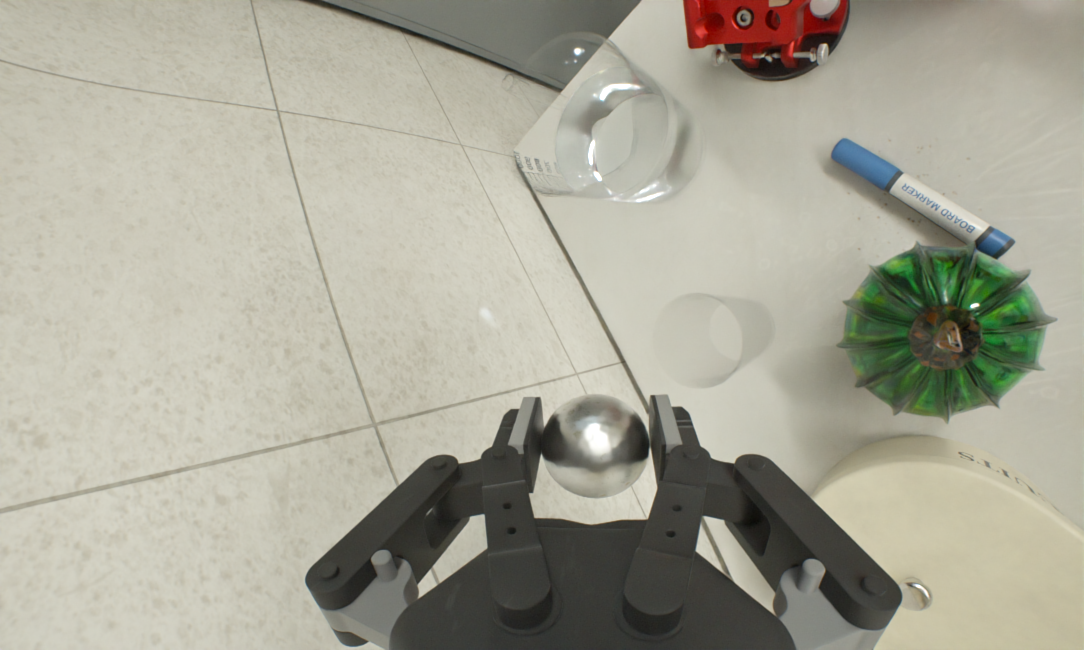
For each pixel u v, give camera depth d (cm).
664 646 7.5
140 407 19.7
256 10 38.8
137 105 26.5
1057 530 17.8
